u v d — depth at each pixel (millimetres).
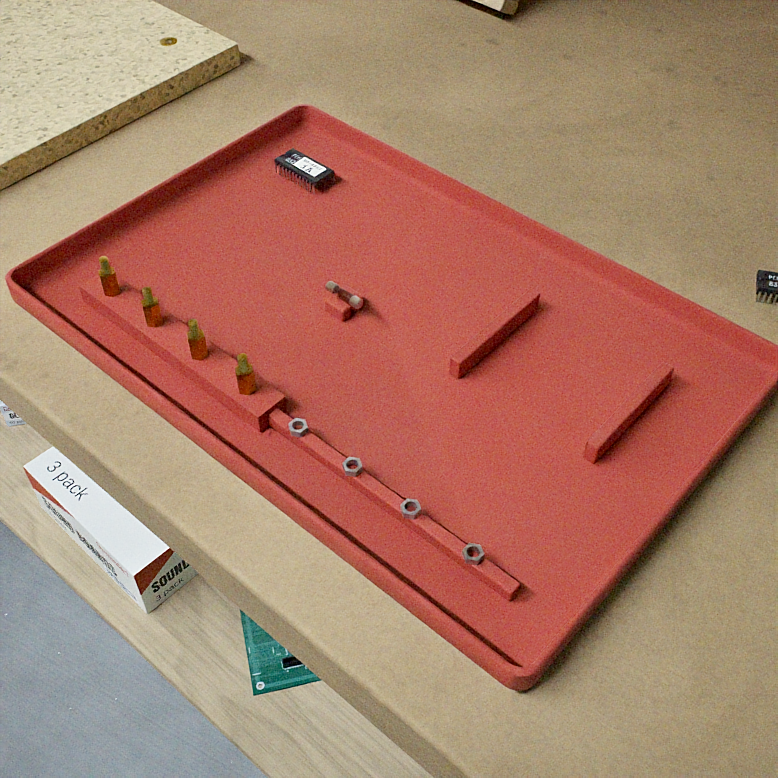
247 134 519
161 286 457
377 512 373
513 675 316
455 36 622
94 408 410
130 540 990
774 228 495
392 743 933
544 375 421
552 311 448
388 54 606
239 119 557
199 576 1053
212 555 364
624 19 639
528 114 563
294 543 366
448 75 591
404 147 540
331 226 488
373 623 344
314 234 484
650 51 612
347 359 426
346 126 526
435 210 497
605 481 383
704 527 373
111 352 428
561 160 533
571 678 331
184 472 388
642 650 338
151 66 566
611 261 452
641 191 515
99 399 414
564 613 344
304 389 414
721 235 491
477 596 349
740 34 627
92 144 539
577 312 448
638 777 309
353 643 339
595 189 515
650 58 606
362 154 528
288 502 361
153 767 1201
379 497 369
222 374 406
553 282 461
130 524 1003
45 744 1219
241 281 460
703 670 334
